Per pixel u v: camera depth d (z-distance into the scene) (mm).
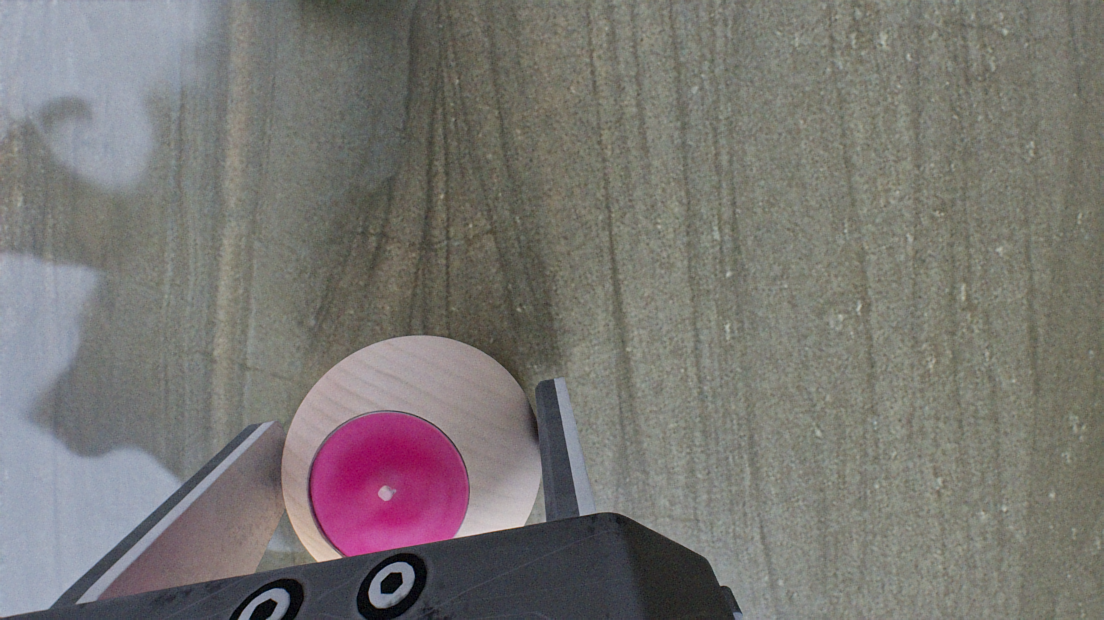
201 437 144
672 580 54
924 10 138
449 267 141
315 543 102
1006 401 140
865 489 141
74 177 143
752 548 142
